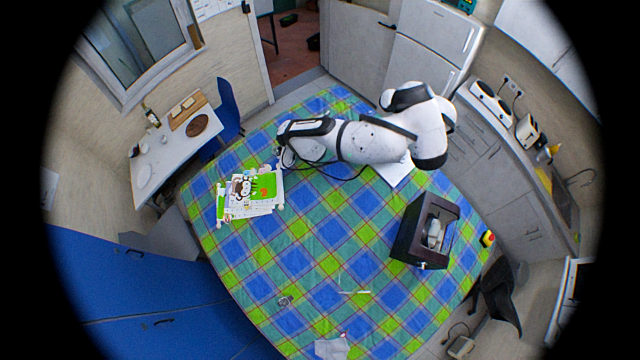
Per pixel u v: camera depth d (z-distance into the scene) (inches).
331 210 34.20
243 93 68.52
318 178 36.72
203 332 19.99
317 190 35.75
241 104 71.98
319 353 22.69
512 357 16.80
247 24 45.32
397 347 22.89
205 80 51.45
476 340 34.66
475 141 44.83
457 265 28.87
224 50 47.89
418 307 26.21
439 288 27.35
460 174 57.67
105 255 11.09
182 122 44.01
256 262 30.25
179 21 28.79
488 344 28.14
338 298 27.84
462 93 39.41
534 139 27.56
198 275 34.10
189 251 39.74
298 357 22.66
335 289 28.52
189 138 41.66
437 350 39.47
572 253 18.18
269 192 34.92
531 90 28.27
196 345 15.78
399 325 25.00
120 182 40.18
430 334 23.27
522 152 32.18
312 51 104.95
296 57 101.86
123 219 34.21
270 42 98.25
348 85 88.33
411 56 43.26
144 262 19.19
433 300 26.46
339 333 24.99
